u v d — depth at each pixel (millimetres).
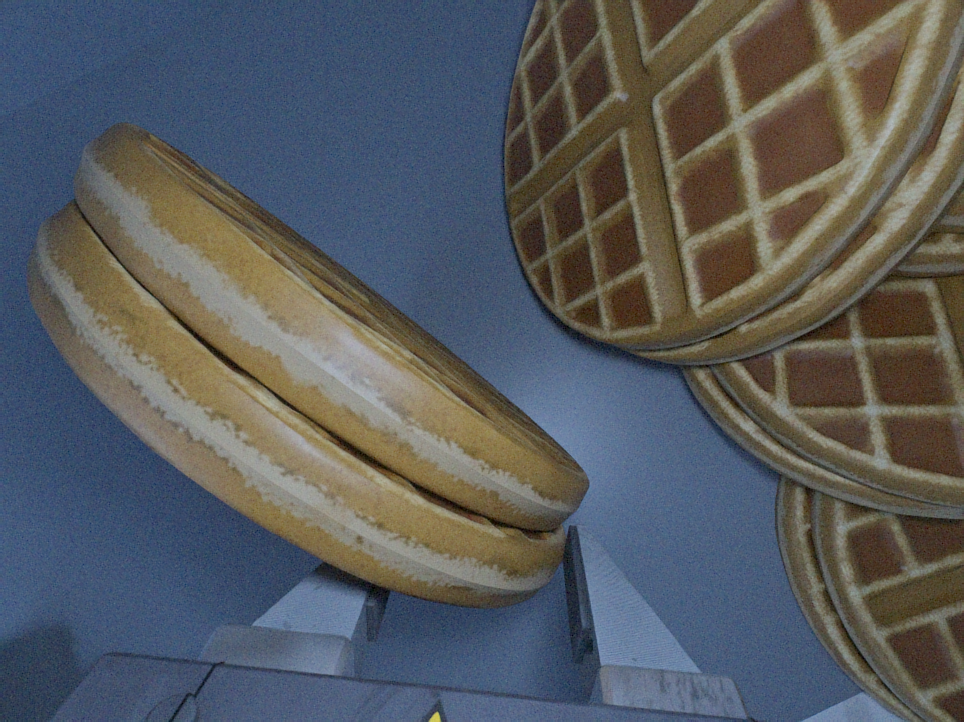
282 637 94
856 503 186
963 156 119
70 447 276
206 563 259
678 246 161
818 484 186
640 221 174
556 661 235
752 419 193
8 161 308
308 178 285
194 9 988
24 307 292
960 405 161
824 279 142
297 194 284
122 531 266
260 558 256
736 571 232
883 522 197
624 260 184
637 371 250
